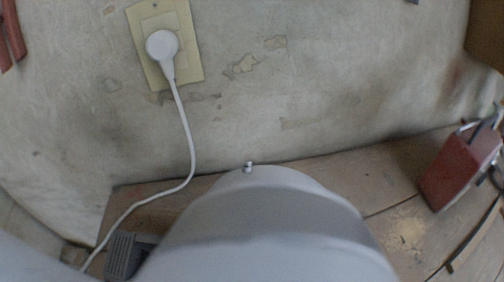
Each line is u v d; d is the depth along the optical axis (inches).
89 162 11.59
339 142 13.70
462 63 8.73
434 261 5.87
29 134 8.44
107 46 6.74
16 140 8.26
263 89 9.87
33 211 16.88
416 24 7.09
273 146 12.99
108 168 12.32
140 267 6.90
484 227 4.82
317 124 12.11
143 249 7.58
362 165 12.48
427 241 7.01
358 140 13.90
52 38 5.23
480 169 4.47
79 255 21.83
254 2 6.71
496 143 4.78
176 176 13.88
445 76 9.89
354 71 9.55
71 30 5.47
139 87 8.64
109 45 6.74
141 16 6.09
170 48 6.60
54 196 14.26
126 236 7.41
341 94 10.62
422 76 9.92
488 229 4.69
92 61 6.99
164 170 13.24
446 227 7.02
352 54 8.78
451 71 9.48
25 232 14.92
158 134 10.93
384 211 9.46
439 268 5.52
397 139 13.99
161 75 8.22
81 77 7.34
